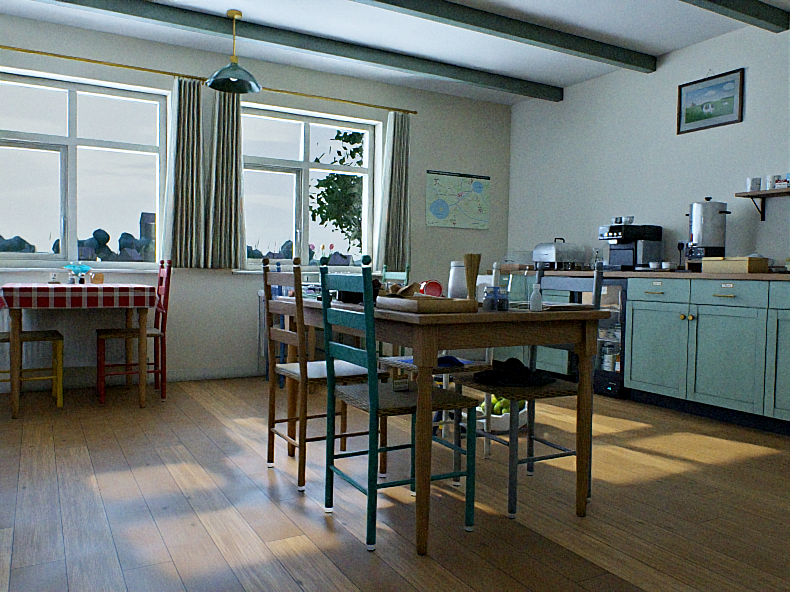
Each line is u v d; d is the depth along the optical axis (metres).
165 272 4.262
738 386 3.737
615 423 3.796
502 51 4.857
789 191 3.859
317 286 4.695
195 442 3.229
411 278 5.937
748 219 4.287
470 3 3.998
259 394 4.485
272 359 2.824
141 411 3.898
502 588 1.791
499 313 2.048
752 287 3.662
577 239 5.642
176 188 4.802
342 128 5.733
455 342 2.024
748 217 4.287
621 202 5.217
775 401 3.550
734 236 4.373
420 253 5.974
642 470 2.893
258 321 5.153
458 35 4.543
